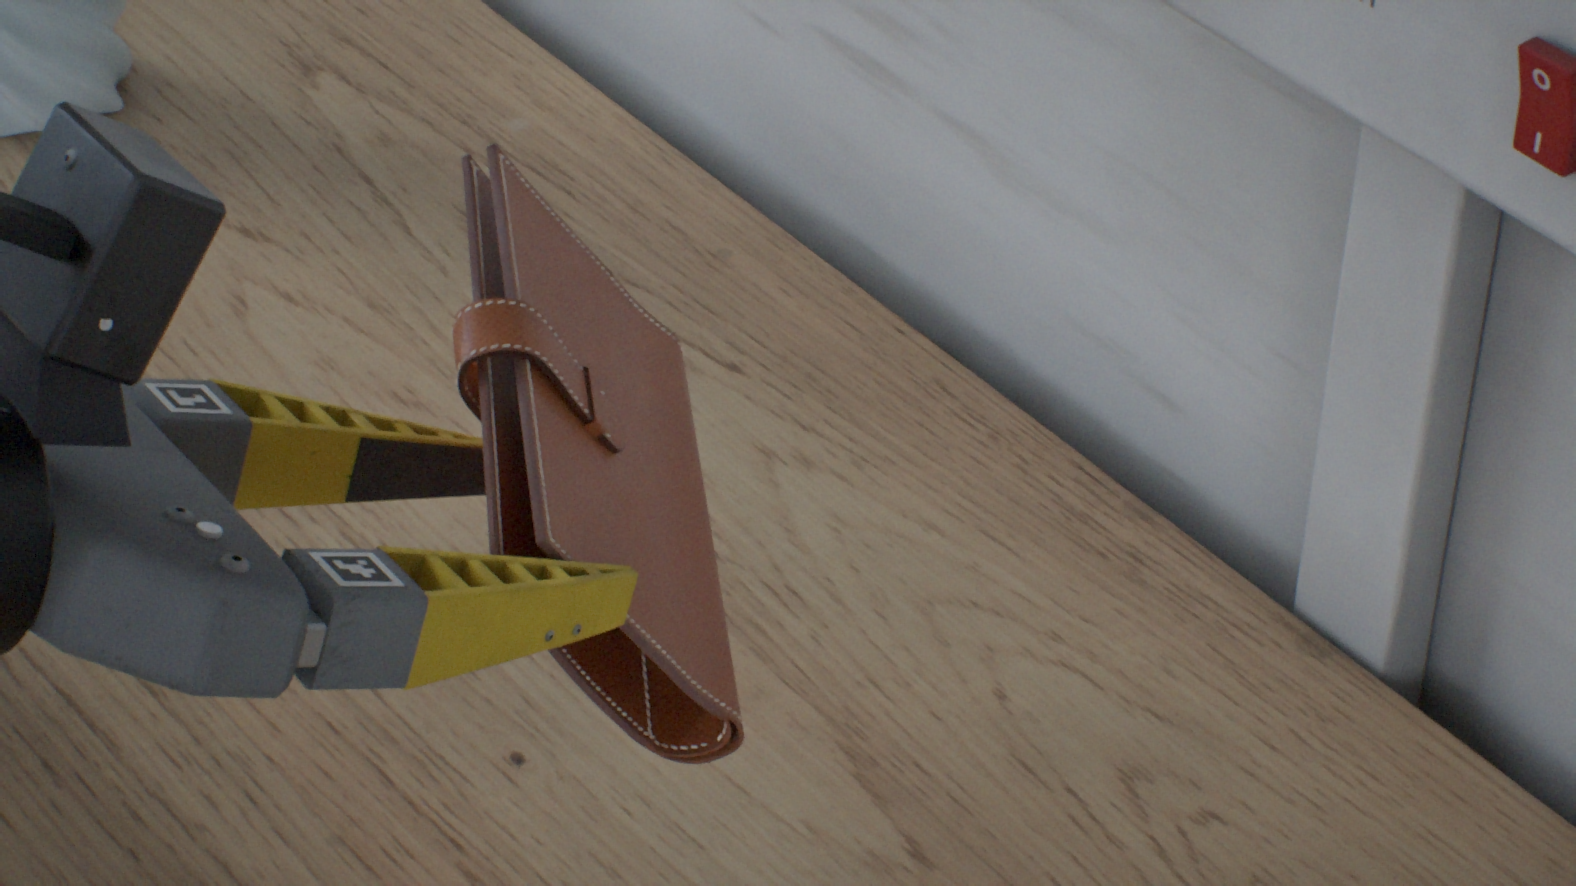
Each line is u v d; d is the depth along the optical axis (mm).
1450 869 981
